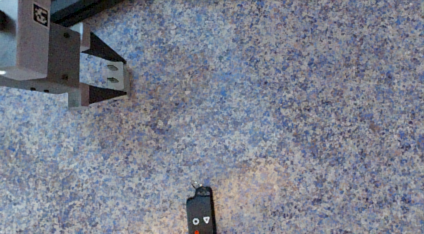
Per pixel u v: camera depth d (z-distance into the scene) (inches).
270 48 14.72
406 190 13.79
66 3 13.49
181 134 14.27
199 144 14.20
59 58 10.48
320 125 14.22
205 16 14.98
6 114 14.53
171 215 13.82
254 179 13.96
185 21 14.96
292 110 14.33
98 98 12.33
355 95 14.37
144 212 13.86
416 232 13.57
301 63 14.61
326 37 14.75
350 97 14.36
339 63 14.58
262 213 13.77
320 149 14.09
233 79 14.56
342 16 14.87
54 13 13.48
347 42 14.70
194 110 14.41
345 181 13.89
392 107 14.27
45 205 13.97
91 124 14.40
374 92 14.38
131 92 14.56
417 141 14.06
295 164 14.02
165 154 14.17
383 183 13.85
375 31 14.75
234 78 14.57
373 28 14.77
